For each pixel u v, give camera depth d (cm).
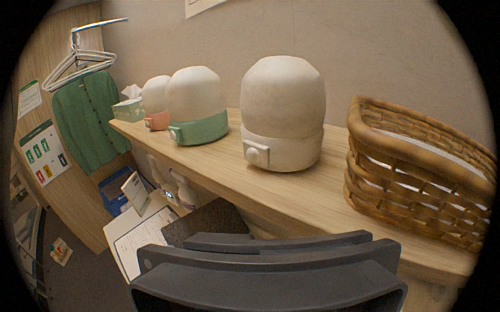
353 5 11.4
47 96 50.8
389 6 8.2
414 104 13.3
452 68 6.2
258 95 11.0
